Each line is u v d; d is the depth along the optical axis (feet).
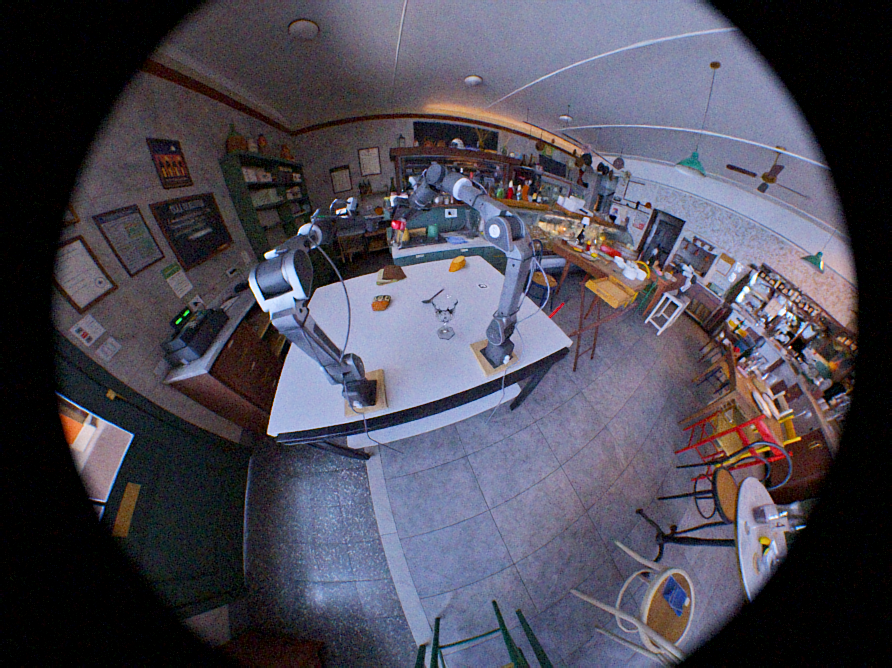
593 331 6.149
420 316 2.506
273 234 5.024
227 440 1.752
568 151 10.770
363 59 2.187
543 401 4.168
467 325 2.379
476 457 3.224
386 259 11.086
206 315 1.536
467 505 2.450
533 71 2.983
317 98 3.509
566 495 2.352
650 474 2.051
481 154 8.420
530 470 2.910
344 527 1.824
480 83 4.314
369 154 7.823
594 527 1.658
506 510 2.322
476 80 4.086
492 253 4.967
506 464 3.068
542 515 2.135
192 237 1.396
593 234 10.096
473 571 1.418
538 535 1.833
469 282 3.236
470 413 3.323
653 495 1.642
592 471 2.610
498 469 2.998
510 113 7.278
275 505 1.658
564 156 11.225
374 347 2.062
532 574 1.237
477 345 2.044
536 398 4.251
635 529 1.264
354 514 2.080
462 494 2.625
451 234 5.227
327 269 8.399
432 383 1.736
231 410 1.905
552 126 7.899
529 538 1.818
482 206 1.103
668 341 5.502
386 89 4.498
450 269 3.484
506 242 1.045
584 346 5.563
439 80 4.290
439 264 3.830
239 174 2.176
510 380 1.769
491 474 2.926
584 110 4.621
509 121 8.320
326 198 8.572
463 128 8.304
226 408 1.810
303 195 6.868
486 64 3.052
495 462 3.120
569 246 6.836
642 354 5.068
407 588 1.103
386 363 1.896
